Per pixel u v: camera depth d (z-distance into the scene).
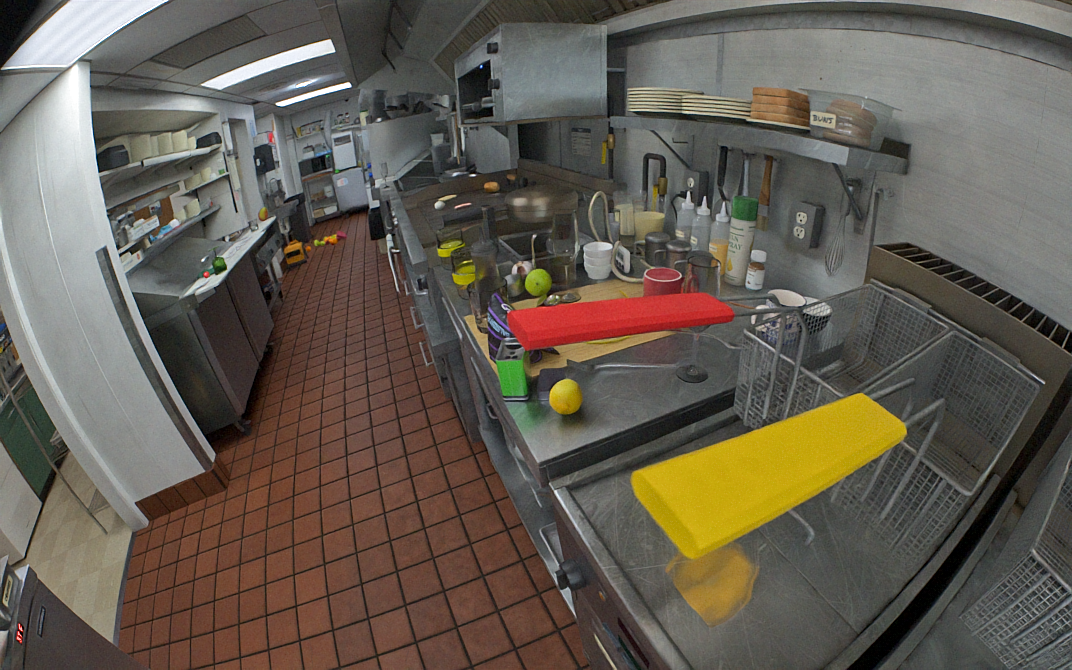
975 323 0.521
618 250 1.148
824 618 0.413
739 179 1.130
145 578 1.065
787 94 0.709
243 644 1.013
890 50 0.581
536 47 1.125
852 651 0.362
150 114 1.086
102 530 1.122
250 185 3.222
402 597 1.295
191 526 1.361
